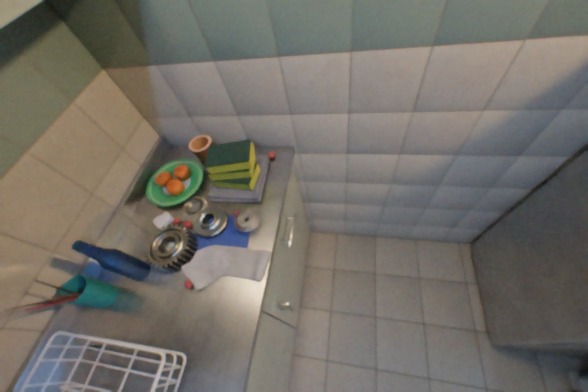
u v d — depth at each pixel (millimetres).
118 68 808
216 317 692
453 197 1145
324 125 887
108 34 713
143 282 779
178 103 898
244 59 720
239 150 817
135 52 750
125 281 790
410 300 1408
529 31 564
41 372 668
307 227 1514
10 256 615
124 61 781
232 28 651
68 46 714
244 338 654
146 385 630
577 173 806
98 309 754
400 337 1323
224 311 697
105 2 641
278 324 947
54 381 666
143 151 992
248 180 850
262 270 729
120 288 780
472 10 546
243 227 798
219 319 688
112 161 865
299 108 840
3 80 586
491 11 543
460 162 947
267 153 993
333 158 1033
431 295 1405
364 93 757
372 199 1258
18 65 610
